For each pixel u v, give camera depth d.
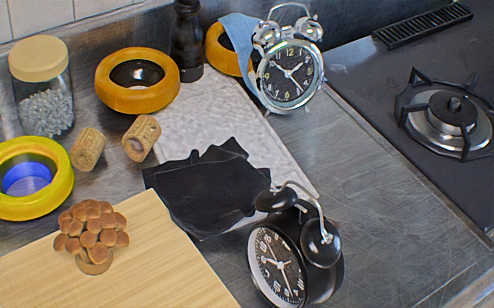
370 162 0.946
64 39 0.969
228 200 0.844
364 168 0.936
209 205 0.845
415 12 1.471
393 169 0.938
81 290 0.723
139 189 0.878
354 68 1.196
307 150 0.956
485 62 1.245
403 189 0.910
